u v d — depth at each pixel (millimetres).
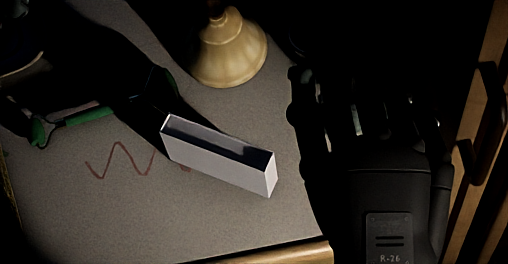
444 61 782
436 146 757
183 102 969
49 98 979
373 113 756
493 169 914
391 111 776
